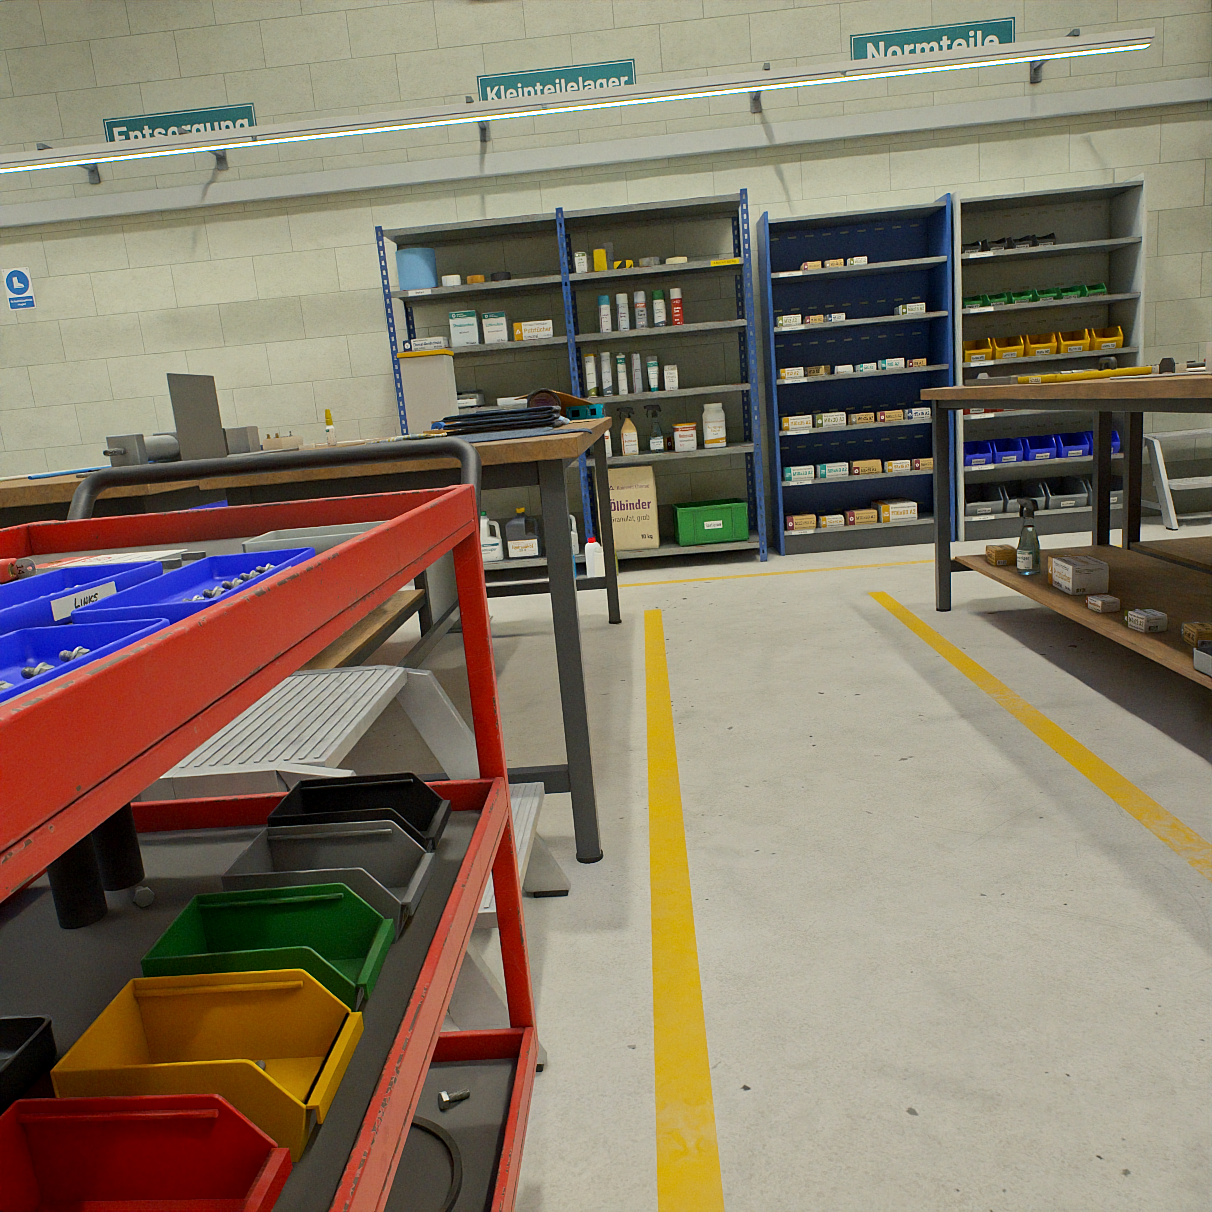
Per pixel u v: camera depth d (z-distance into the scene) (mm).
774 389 5455
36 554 1103
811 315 5691
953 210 5239
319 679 1824
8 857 284
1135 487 3845
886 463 5567
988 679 3054
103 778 335
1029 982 1536
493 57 5474
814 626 3929
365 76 5521
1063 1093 1296
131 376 5929
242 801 1157
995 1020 1454
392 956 847
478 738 1141
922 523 5583
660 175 5569
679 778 2488
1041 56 4914
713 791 2387
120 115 5617
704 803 2321
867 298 5659
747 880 1937
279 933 837
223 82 5557
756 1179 1201
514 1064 1202
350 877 855
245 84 5555
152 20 5503
